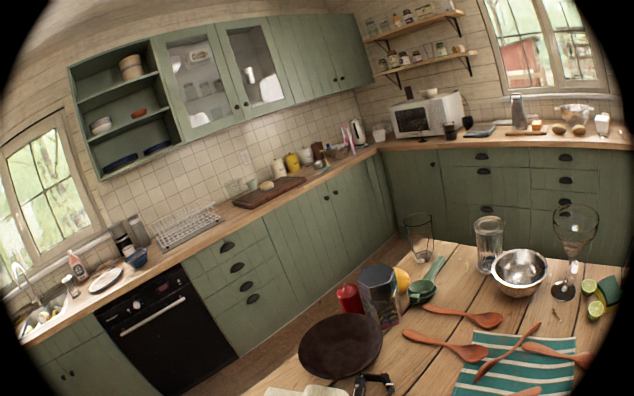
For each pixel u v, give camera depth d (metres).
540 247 1.566
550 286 0.470
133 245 1.574
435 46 2.052
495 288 0.557
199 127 1.695
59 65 1.256
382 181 2.414
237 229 1.589
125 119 1.625
